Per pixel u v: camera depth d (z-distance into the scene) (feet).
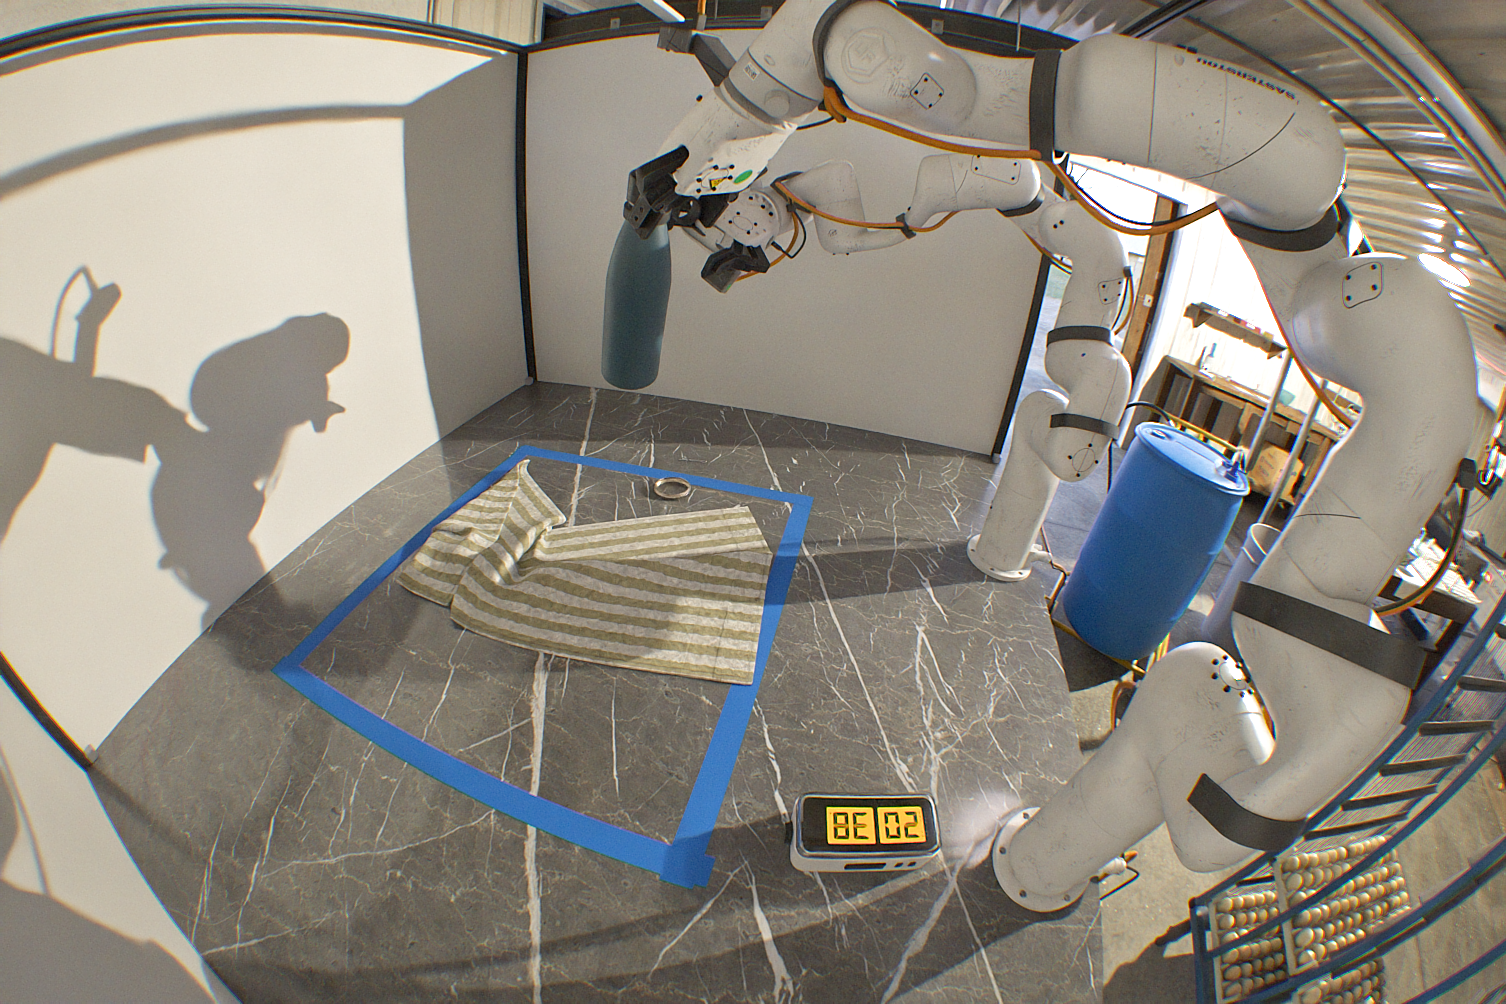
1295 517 0.660
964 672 2.133
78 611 1.021
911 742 1.836
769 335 3.972
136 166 0.875
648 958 1.140
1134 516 4.889
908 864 1.371
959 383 3.760
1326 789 0.430
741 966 1.138
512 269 4.004
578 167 3.553
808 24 0.861
